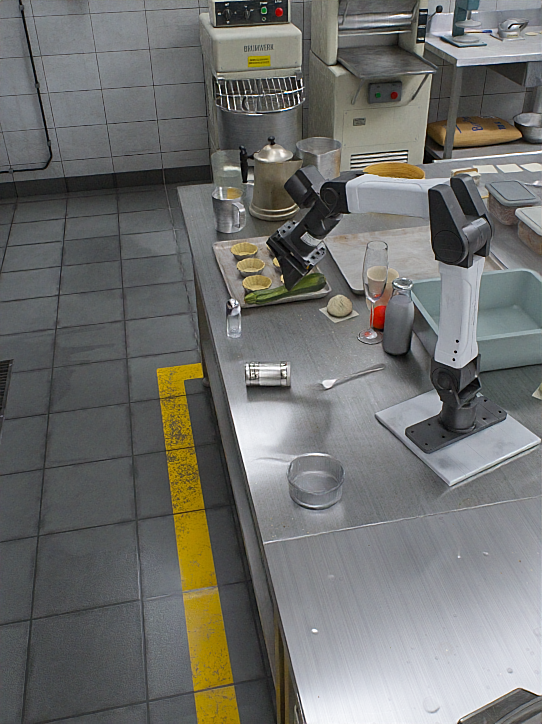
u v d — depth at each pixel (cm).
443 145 422.4
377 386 147.2
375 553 112.3
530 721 70.6
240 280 183.9
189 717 172.5
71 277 353.6
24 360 296.0
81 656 186.1
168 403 271.2
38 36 391.2
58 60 399.9
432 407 139.7
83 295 338.9
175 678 180.7
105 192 442.1
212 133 415.7
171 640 189.5
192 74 418.5
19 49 392.9
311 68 417.0
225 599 199.6
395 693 93.6
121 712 173.8
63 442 254.2
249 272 182.7
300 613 103.7
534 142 434.2
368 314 170.1
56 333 312.3
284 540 115.0
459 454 128.7
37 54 396.1
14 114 411.4
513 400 142.8
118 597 200.7
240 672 181.7
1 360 296.2
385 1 371.7
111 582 204.9
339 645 99.4
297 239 138.6
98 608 197.9
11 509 228.5
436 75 448.0
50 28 390.1
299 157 217.1
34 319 322.1
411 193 116.2
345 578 108.5
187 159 446.6
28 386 281.4
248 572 206.9
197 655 185.8
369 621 102.4
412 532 115.6
